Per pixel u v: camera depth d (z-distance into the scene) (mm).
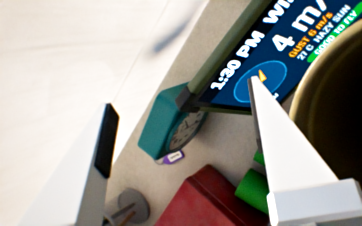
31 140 617
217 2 542
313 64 294
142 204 723
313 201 101
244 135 591
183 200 582
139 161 710
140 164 711
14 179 665
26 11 411
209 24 558
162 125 508
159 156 538
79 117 689
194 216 583
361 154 432
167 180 693
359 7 418
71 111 649
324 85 340
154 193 719
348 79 391
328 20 408
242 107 476
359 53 346
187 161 658
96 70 617
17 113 532
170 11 666
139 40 657
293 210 100
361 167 418
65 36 495
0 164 596
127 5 551
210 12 551
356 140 438
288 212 100
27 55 466
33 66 489
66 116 648
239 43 364
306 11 375
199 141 633
